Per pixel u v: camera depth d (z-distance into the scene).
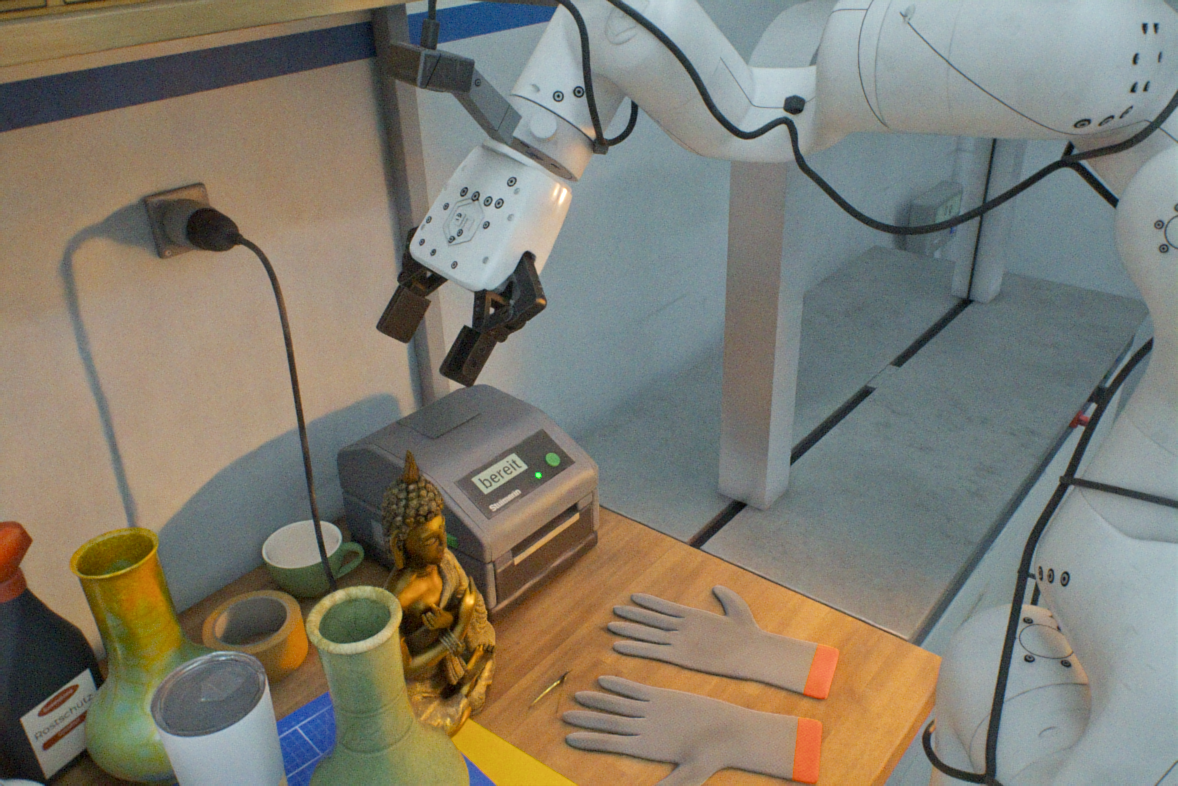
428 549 0.902
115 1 0.625
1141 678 0.450
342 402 1.259
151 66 0.947
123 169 0.954
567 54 0.689
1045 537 0.553
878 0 0.542
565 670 1.048
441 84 0.629
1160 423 0.484
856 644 1.068
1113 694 0.460
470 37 1.254
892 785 1.414
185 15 0.636
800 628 1.093
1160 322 0.468
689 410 1.693
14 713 0.881
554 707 1.002
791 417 1.407
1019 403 1.678
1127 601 0.472
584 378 1.670
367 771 0.771
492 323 0.688
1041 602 2.091
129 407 1.030
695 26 0.630
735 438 1.407
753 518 1.411
